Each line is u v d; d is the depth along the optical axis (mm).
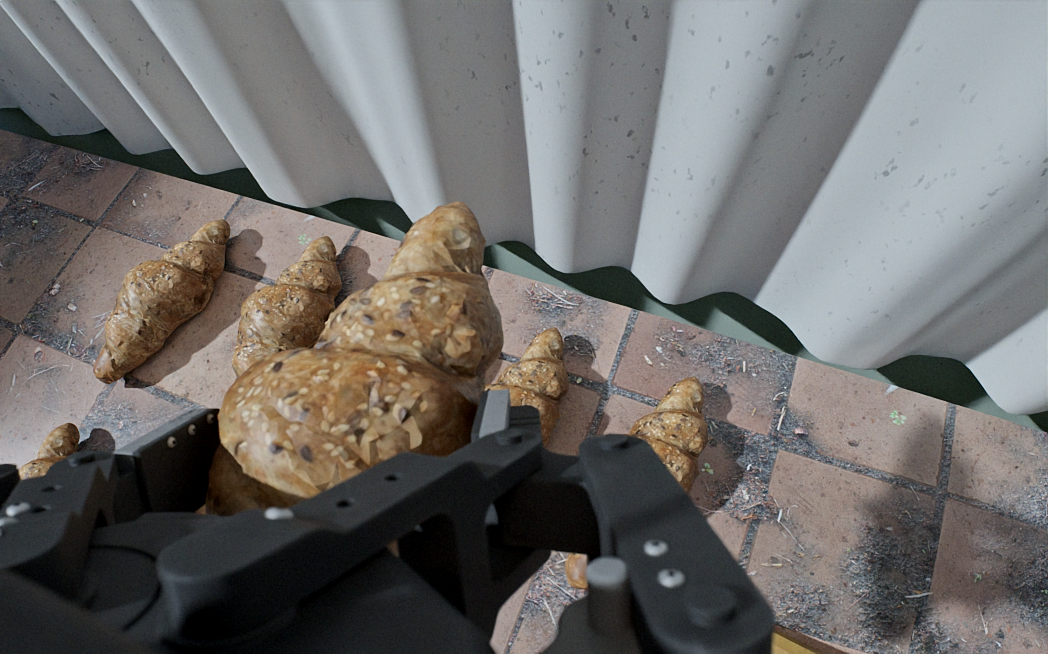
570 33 279
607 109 324
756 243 405
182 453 137
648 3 264
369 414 135
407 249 171
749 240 401
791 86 266
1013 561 371
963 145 252
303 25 357
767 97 272
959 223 279
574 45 285
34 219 548
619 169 374
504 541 109
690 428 390
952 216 279
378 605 64
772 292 442
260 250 514
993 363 409
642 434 394
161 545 80
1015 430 411
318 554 66
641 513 79
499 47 321
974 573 370
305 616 62
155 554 77
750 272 439
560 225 430
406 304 151
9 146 597
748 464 414
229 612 57
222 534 65
